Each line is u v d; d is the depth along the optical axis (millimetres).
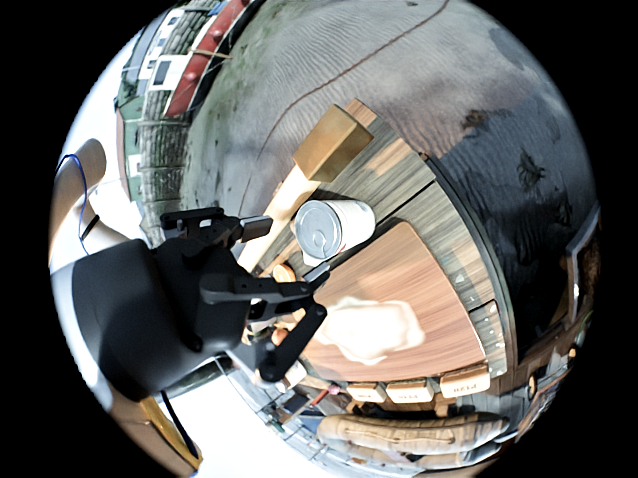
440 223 207
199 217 111
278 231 330
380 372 302
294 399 2531
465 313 185
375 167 251
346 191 293
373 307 287
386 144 230
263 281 90
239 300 78
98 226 95
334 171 232
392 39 1100
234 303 76
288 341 73
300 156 217
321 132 189
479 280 178
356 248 303
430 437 454
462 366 185
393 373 280
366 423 932
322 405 2216
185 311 57
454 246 199
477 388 143
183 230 100
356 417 1098
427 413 969
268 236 327
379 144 237
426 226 221
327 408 2144
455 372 198
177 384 1533
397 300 256
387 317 271
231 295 73
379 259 264
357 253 289
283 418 1878
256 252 369
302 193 253
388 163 236
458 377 182
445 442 332
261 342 72
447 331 205
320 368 440
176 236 92
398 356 268
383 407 1336
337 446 1105
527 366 349
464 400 719
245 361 60
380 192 255
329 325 368
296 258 411
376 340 293
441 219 205
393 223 253
